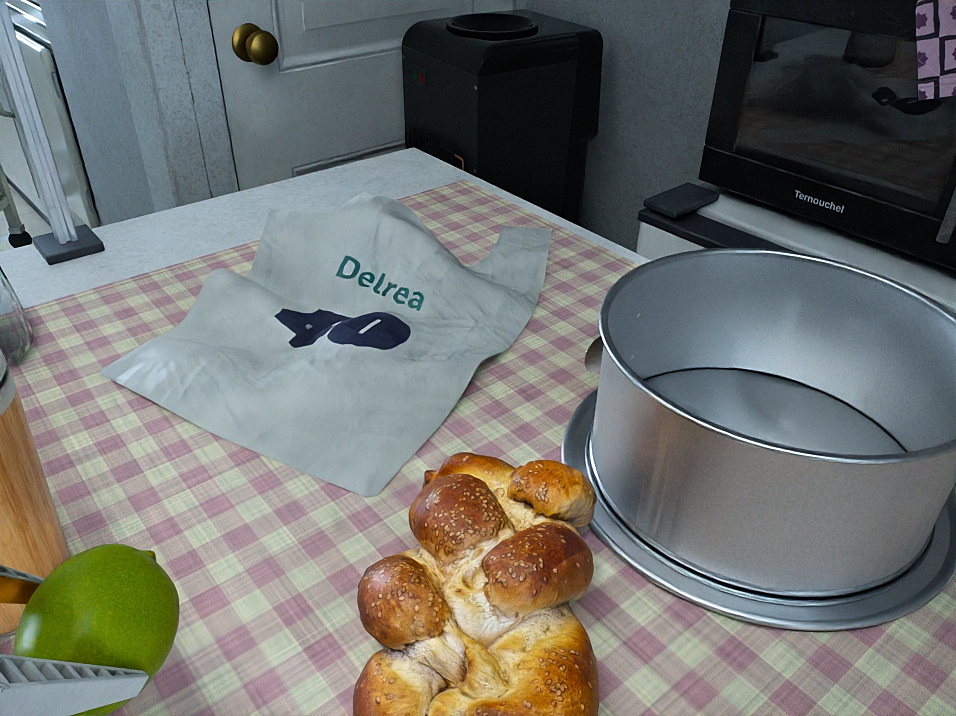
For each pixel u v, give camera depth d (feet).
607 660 1.495
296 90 4.790
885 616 1.560
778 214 3.219
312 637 1.530
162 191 4.697
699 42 4.754
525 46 4.611
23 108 2.570
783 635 1.545
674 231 3.157
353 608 1.587
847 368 2.070
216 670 1.469
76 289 2.650
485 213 3.187
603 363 1.771
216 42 4.345
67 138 6.616
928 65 2.501
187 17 4.124
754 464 1.443
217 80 4.376
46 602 0.991
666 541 1.666
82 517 1.785
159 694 1.427
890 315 1.922
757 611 1.587
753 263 2.045
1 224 9.580
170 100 4.254
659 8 4.876
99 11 4.763
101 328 2.442
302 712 1.401
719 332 2.169
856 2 2.652
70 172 6.882
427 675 1.323
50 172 2.711
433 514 1.511
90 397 2.152
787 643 1.530
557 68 4.799
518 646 1.334
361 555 1.701
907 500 1.471
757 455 1.430
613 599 1.612
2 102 8.438
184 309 2.542
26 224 9.587
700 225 3.148
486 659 1.309
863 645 1.528
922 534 1.602
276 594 1.614
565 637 1.358
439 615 1.343
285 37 4.634
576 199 5.437
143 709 1.403
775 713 1.410
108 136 5.574
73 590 0.998
